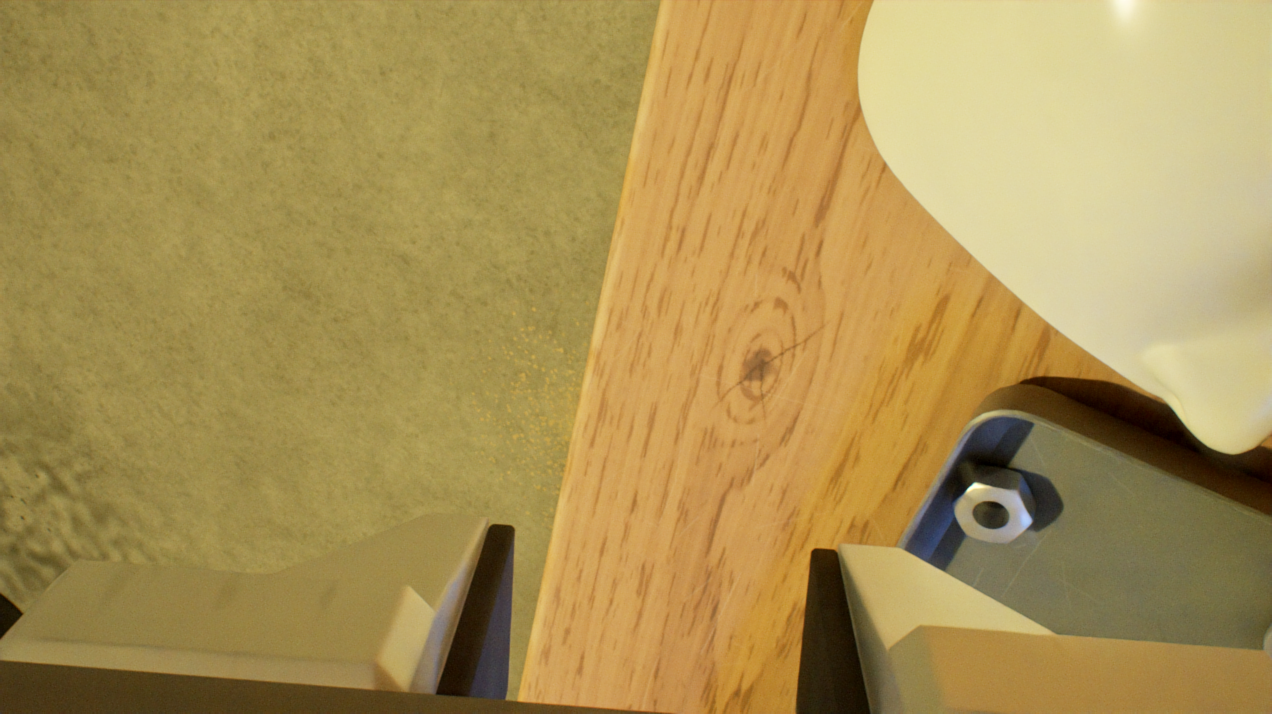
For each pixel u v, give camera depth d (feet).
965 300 1.213
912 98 1.064
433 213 5.024
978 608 0.343
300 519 6.038
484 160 4.849
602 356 1.356
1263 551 1.243
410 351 5.382
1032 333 1.211
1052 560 1.313
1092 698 0.258
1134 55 0.914
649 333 1.326
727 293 1.279
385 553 0.357
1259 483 1.190
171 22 4.932
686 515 1.428
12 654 0.256
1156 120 0.923
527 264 5.019
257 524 6.134
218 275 5.467
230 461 5.980
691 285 1.286
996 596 1.353
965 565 1.345
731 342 1.305
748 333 1.294
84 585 0.276
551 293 5.053
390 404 5.550
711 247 1.259
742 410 1.341
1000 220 1.057
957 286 1.209
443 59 4.694
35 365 6.026
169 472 6.127
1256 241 0.958
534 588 5.841
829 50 1.134
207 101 5.060
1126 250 0.995
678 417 1.367
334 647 0.260
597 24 4.469
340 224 5.169
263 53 4.887
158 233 5.446
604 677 1.584
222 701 0.222
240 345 5.622
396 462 5.702
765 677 1.511
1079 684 0.262
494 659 0.369
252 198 5.225
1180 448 1.197
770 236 1.236
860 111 1.153
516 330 5.184
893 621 0.328
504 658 0.396
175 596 0.274
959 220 1.097
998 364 1.236
